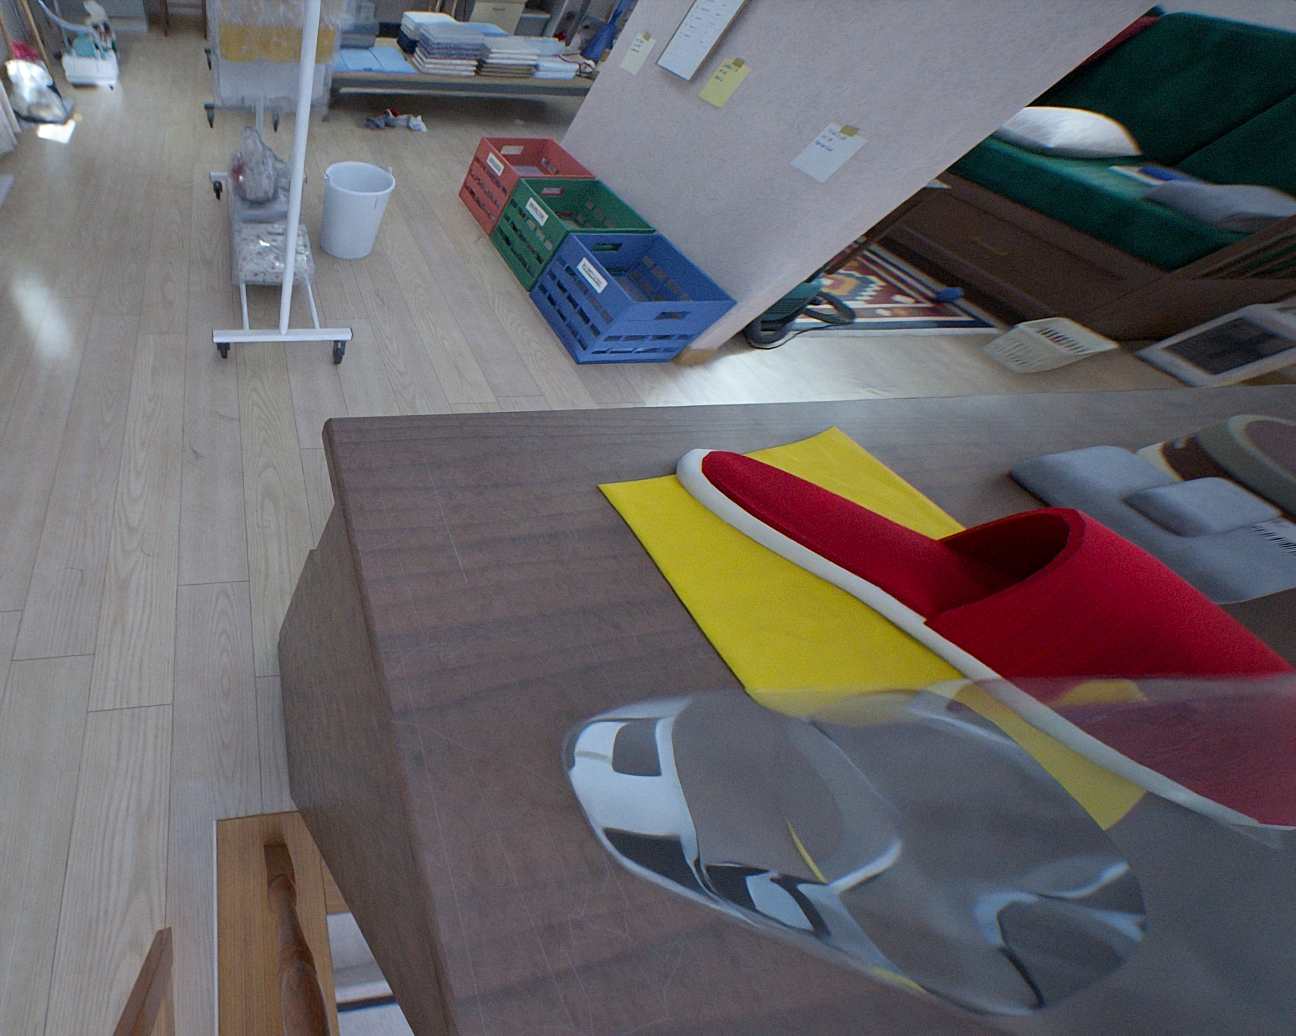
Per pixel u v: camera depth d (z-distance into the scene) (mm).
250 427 1313
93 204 2026
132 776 817
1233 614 229
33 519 1105
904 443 287
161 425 1300
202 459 1237
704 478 245
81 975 674
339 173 1786
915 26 1008
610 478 258
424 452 262
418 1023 199
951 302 1914
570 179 1820
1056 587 172
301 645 548
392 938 232
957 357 1696
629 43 1706
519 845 160
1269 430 257
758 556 233
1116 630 167
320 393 1409
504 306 1734
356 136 2661
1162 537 232
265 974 680
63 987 666
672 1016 138
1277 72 1546
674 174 1561
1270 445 250
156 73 3143
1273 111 1556
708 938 149
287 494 1186
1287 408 329
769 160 1288
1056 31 839
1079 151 1748
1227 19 1649
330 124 2752
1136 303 1564
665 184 1594
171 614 989
